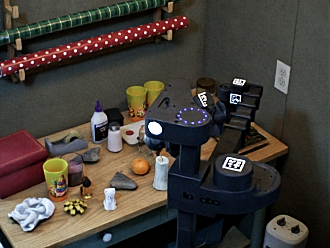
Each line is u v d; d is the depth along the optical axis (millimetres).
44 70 2211
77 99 2359
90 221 1936
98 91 2399
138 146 2295
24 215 1918
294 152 2306
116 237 2048
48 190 2004
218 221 2543
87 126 2405
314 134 2180
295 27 2094
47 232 1886
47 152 2237
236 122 1553
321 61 2040
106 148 2280
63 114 2354
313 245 2368
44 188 2071
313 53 2061
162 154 2254
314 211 2305
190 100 1307
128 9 2172
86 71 2321
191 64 2613
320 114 2122
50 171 2018
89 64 2313
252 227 2557
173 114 1258
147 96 2428
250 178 1283
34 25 2002
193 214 1368
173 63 2552
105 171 2161
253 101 1651
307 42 2069
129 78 2457
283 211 2473
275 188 1329
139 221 2075
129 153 2256
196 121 1234
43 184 2090
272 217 2550
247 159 1306
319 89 2089
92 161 2179
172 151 1407
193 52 2586
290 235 2161
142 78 2495
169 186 1320
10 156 2001
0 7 1992
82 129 2386
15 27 1984
